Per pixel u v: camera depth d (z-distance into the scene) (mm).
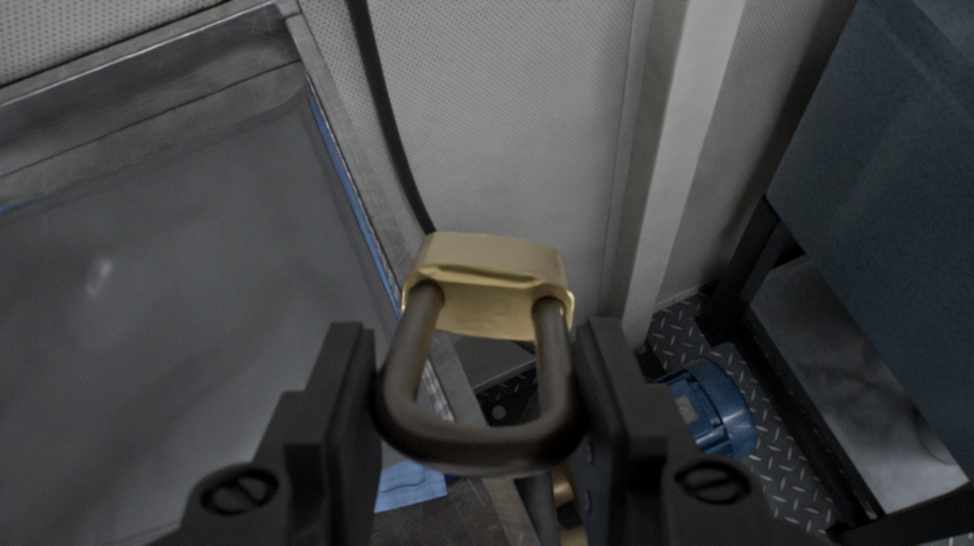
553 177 780
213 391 361
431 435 110
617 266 1030
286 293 389
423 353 140
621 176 832
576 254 969
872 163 696
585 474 125
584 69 648
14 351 397
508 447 109
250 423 353
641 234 807
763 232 953
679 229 1044
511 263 184
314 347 371
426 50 550
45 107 423
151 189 433
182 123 458
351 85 548
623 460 101
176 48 426
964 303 657
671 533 85
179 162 441
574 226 898
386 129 591
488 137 673
